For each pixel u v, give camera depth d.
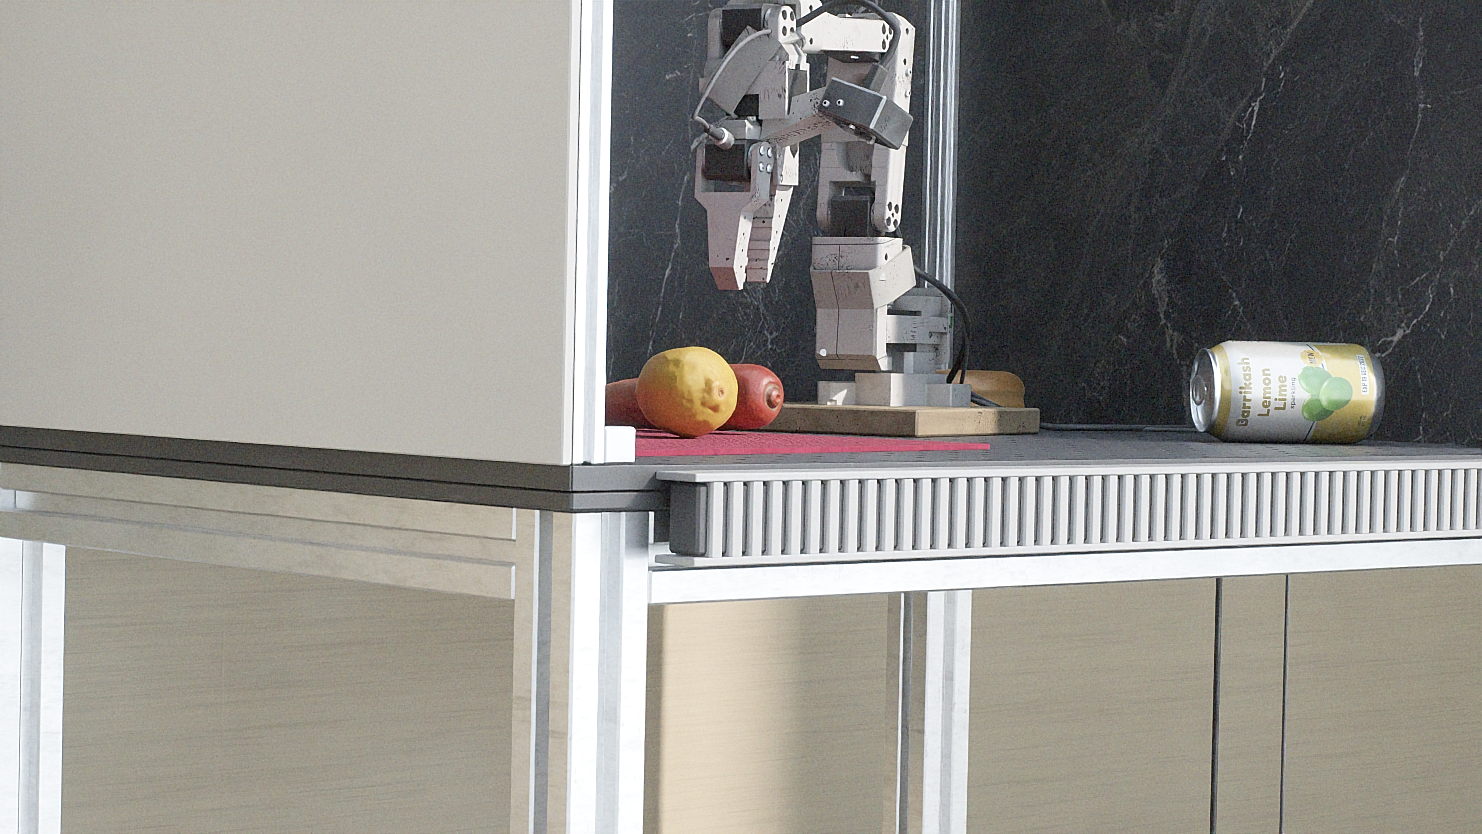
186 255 1.782
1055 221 2.467
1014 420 2.187
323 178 1.681
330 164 1.676
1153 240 2.392
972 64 2.534
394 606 2.424
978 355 2.528
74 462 1.885
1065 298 2.459
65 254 1.881
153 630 2.287
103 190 1.849
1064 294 2.460
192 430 1.777
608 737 1.575
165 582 2.292
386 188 1.638
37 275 1.906
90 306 1.860
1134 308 2.406
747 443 1.808
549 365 1.537
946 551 1.653
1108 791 2.959
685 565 1.549
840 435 2.096
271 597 2.352
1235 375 2.096
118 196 1.836
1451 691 3.300
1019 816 2.882
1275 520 1.822
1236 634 3.072
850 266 2.149
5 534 1.968
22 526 1.952
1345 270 2.259
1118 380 2.418
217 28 1.758
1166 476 1.766
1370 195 2.242
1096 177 2.435
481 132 1.577
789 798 2.697
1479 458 1.989
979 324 2.528
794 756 2.699
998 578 1.736
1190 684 3.030
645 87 2.365
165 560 2.292
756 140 2.013
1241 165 2.329
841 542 1.611
